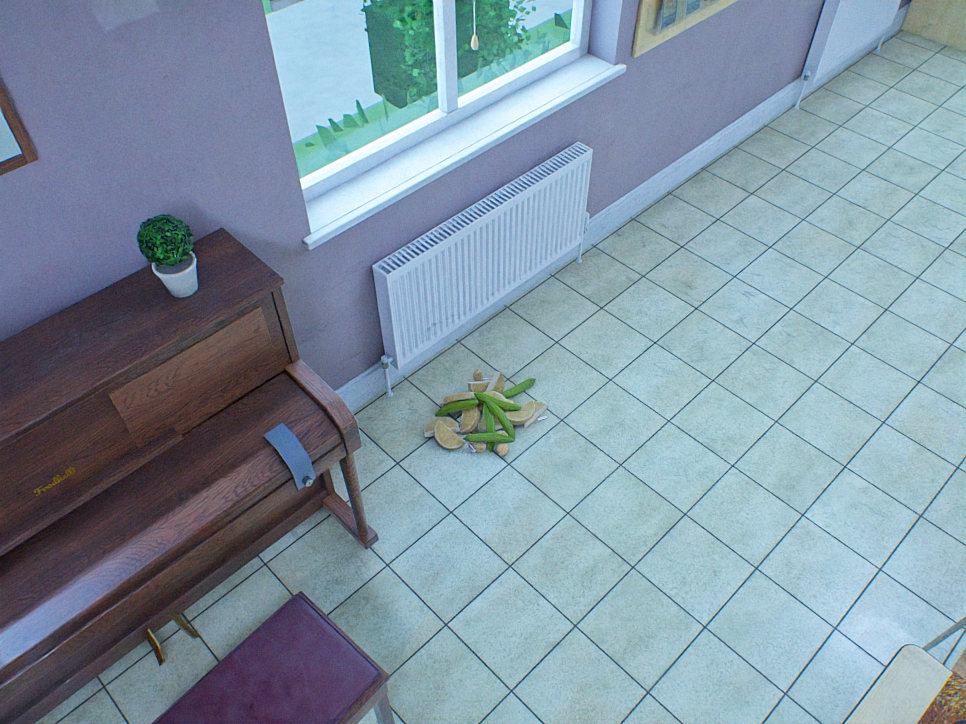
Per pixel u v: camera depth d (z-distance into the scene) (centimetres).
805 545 281.9
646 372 335.0
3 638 182.2
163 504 203.7
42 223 190.4
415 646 258.6
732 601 268.3
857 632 261.1
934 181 421.5
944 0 503.8
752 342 346.0
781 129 454.2
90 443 195.4
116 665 254.9
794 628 262.0
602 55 324.8
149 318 199.2
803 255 383.2
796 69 453.6
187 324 197.8
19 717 232.4
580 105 321.8
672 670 253.2
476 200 307.1
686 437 312.9
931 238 391.1
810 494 295.6
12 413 179.6
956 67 499.0
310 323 277.9
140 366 191.1
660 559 278.5
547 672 252.9
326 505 283.2
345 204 264.4
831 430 314.8
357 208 263.4
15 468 183.8
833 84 486.2
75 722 243.5
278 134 224.8
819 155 437.4
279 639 207.3
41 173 183.8
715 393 327.4
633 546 281.8
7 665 181.6
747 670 253.1
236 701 197.6
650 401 324.8
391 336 303.1
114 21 176.9
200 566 258.2
